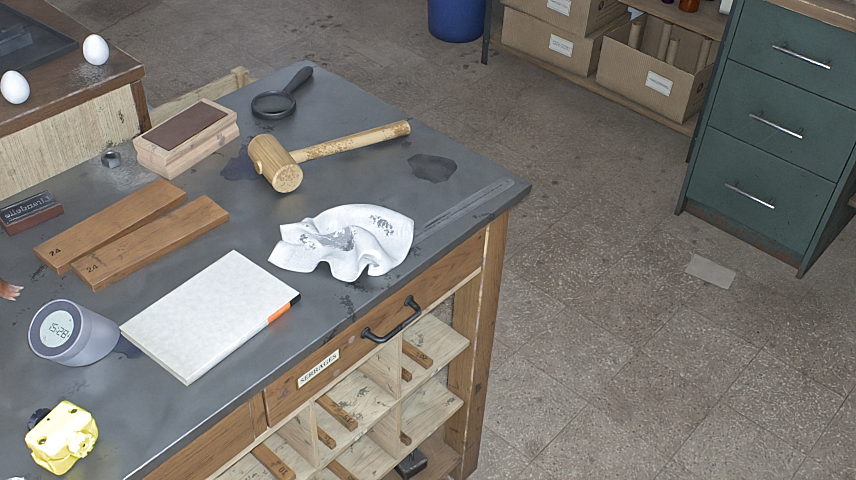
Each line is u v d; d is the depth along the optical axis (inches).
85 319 43.83
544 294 100.07
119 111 61.01
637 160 120.55
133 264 50.20
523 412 87.33
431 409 71.78
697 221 111.03
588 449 84.28
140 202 54.31
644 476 82.23
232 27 144.70
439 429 79.72
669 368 92.39
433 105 129.12
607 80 124.79
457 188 57.57
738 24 92.75
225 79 90.53
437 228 54.38
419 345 66.68
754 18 91.17
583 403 88.46
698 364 92.96
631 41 122.06
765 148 97.91
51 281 49.70
